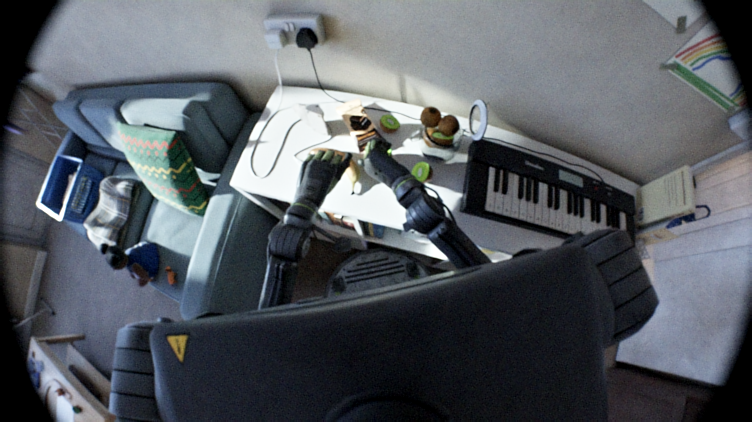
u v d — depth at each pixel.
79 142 1.022
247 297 0.954
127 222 0.941
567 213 0.587
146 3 0.413
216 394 0.100
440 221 0.485
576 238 0.210
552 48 0.406
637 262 0.147
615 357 1.130
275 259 0.452
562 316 0.111
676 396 0.536
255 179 0.662
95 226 0.853
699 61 0.230
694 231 0.822
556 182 0.594
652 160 0.544
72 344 1.007
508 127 0.711
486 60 0.508
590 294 0.114
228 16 0.495
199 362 0.104
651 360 0.843
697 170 0.448
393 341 0.110
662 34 0.240
